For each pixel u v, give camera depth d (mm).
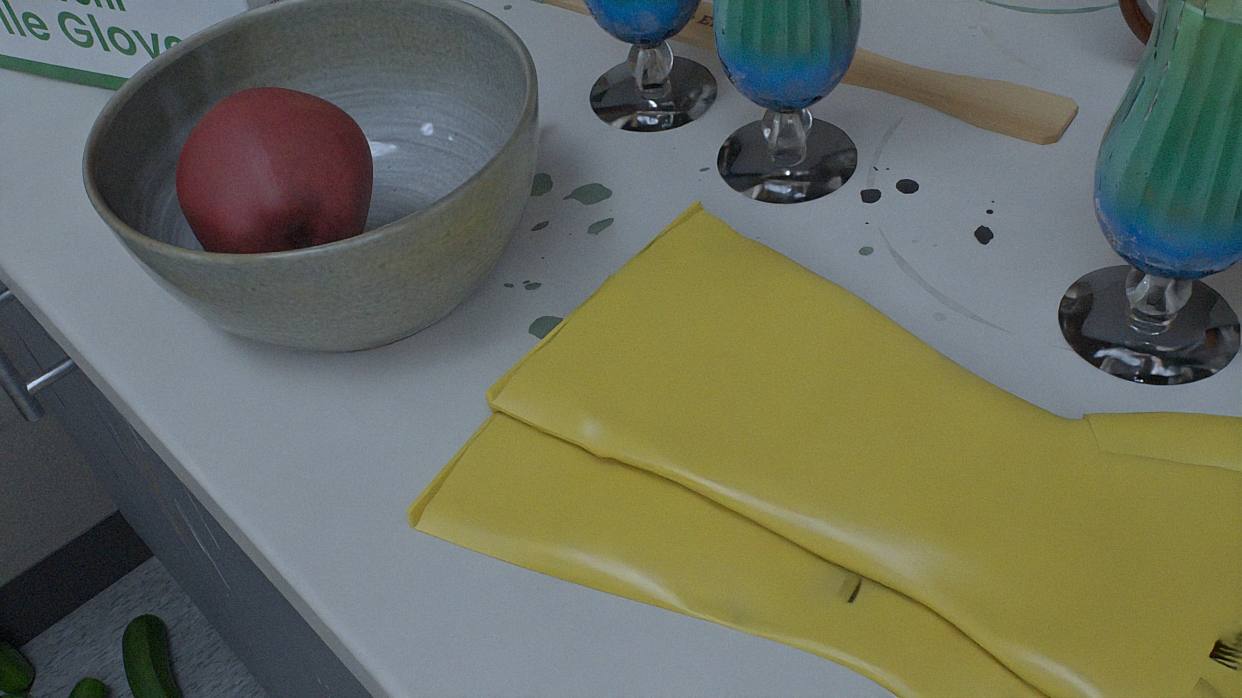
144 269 385
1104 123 465
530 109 391
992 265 419
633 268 413
